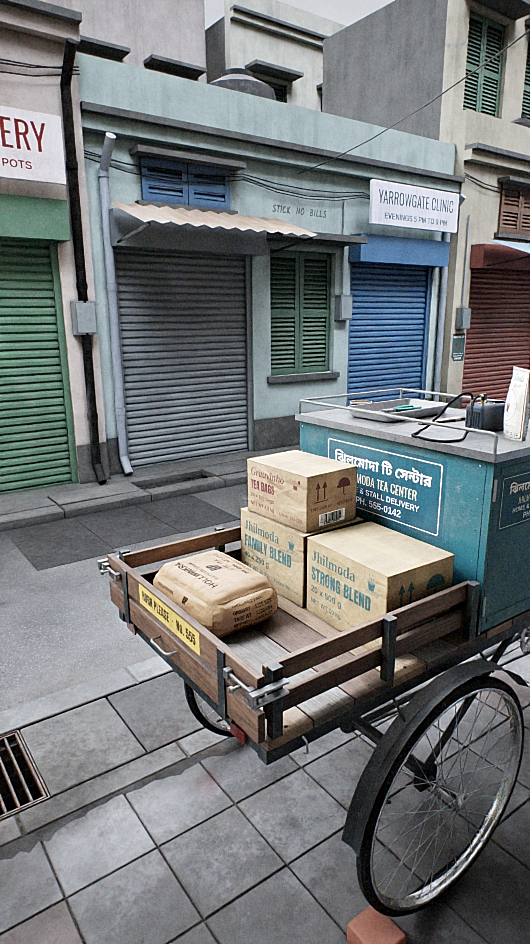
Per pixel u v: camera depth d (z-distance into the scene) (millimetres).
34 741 2431
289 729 1321
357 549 1700
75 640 3186
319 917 1716
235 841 1965
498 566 1687
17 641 3179
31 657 3029
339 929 1682
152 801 2131
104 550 4395
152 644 1743
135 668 2922
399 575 1547
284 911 1734
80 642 3166
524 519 1714
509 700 1758
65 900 1776
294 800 2131
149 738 2445
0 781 2459
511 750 1881
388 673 1481
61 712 2606
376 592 1568
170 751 2372
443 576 1653
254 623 1749
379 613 1570
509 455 1579
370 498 1964
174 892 1794
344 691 1459
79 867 1877
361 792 1466
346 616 1689
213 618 1648
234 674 1300
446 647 1642
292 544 1852
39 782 2220
